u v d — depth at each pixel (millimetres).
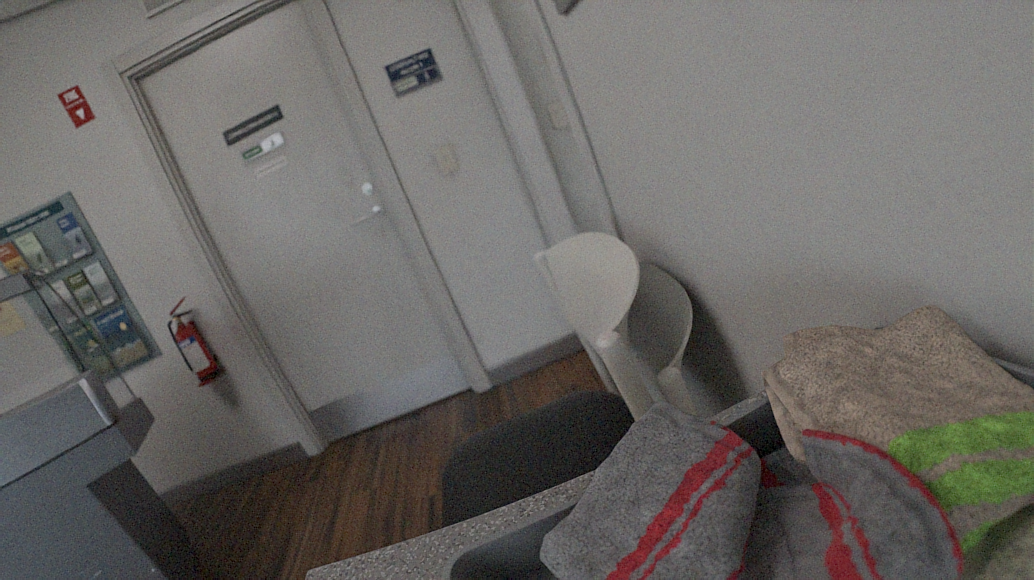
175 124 1881
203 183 1970
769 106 369
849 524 156
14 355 1992
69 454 1050
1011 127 193
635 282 618
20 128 1736
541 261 987
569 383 2118
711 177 526
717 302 648
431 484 1796
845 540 149
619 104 707
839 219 339
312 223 2090
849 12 249
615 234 1004
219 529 1951
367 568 308
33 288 1218
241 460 2303
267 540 1770
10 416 971
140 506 1440
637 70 592
